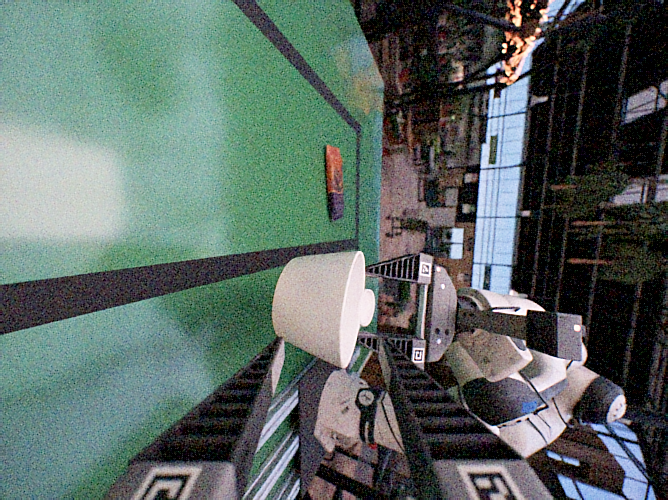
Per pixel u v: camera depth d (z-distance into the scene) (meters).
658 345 7.311
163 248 0.274
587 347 9.655
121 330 0.241
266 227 0.431
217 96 0.327
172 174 0.278
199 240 0.314
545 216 10.940
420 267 0.313
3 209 0.173
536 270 12.425
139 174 0.249
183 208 0.292
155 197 0.263
